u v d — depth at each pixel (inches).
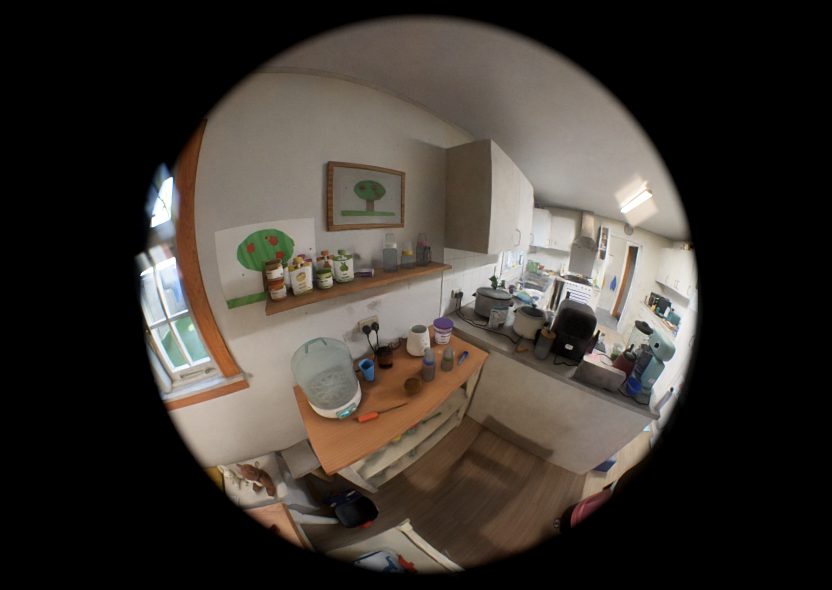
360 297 32.90
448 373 32.49
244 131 8.88
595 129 14.19
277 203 17.88
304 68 7.71
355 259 29.98
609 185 35.38
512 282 91.15
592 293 90.39
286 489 13.77
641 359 17.37
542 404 32.27
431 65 12.63
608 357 27.96
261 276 19.22
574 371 27.42
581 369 24.85
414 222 36.66
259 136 11.13
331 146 19.76
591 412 21.58
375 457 26.20
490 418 46.43
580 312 28.91
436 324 40.42
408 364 34.90
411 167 31.40
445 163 37.20
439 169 36.58
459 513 20.85
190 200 6.86
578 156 29.67
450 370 33.27
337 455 15.65
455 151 34.11
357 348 35.48
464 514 20.32
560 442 27.31
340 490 24.90
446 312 54.88
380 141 24.80
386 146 26.01
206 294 12.64
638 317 64.95
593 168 31.32
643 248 57.07
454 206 39.67
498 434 44.75
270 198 16.83
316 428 18.90
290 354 25.09
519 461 33.27
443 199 40.55
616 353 25.81
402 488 29.20
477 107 24.40
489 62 9.75
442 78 16.08
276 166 15.45
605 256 82.67
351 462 15.30
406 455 35.96
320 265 23.73
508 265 88.15
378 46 7.45
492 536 11.71
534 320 38.47
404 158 29.53
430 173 35.22
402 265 36.11
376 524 17.22
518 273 105.48
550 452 29.44
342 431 19.51
